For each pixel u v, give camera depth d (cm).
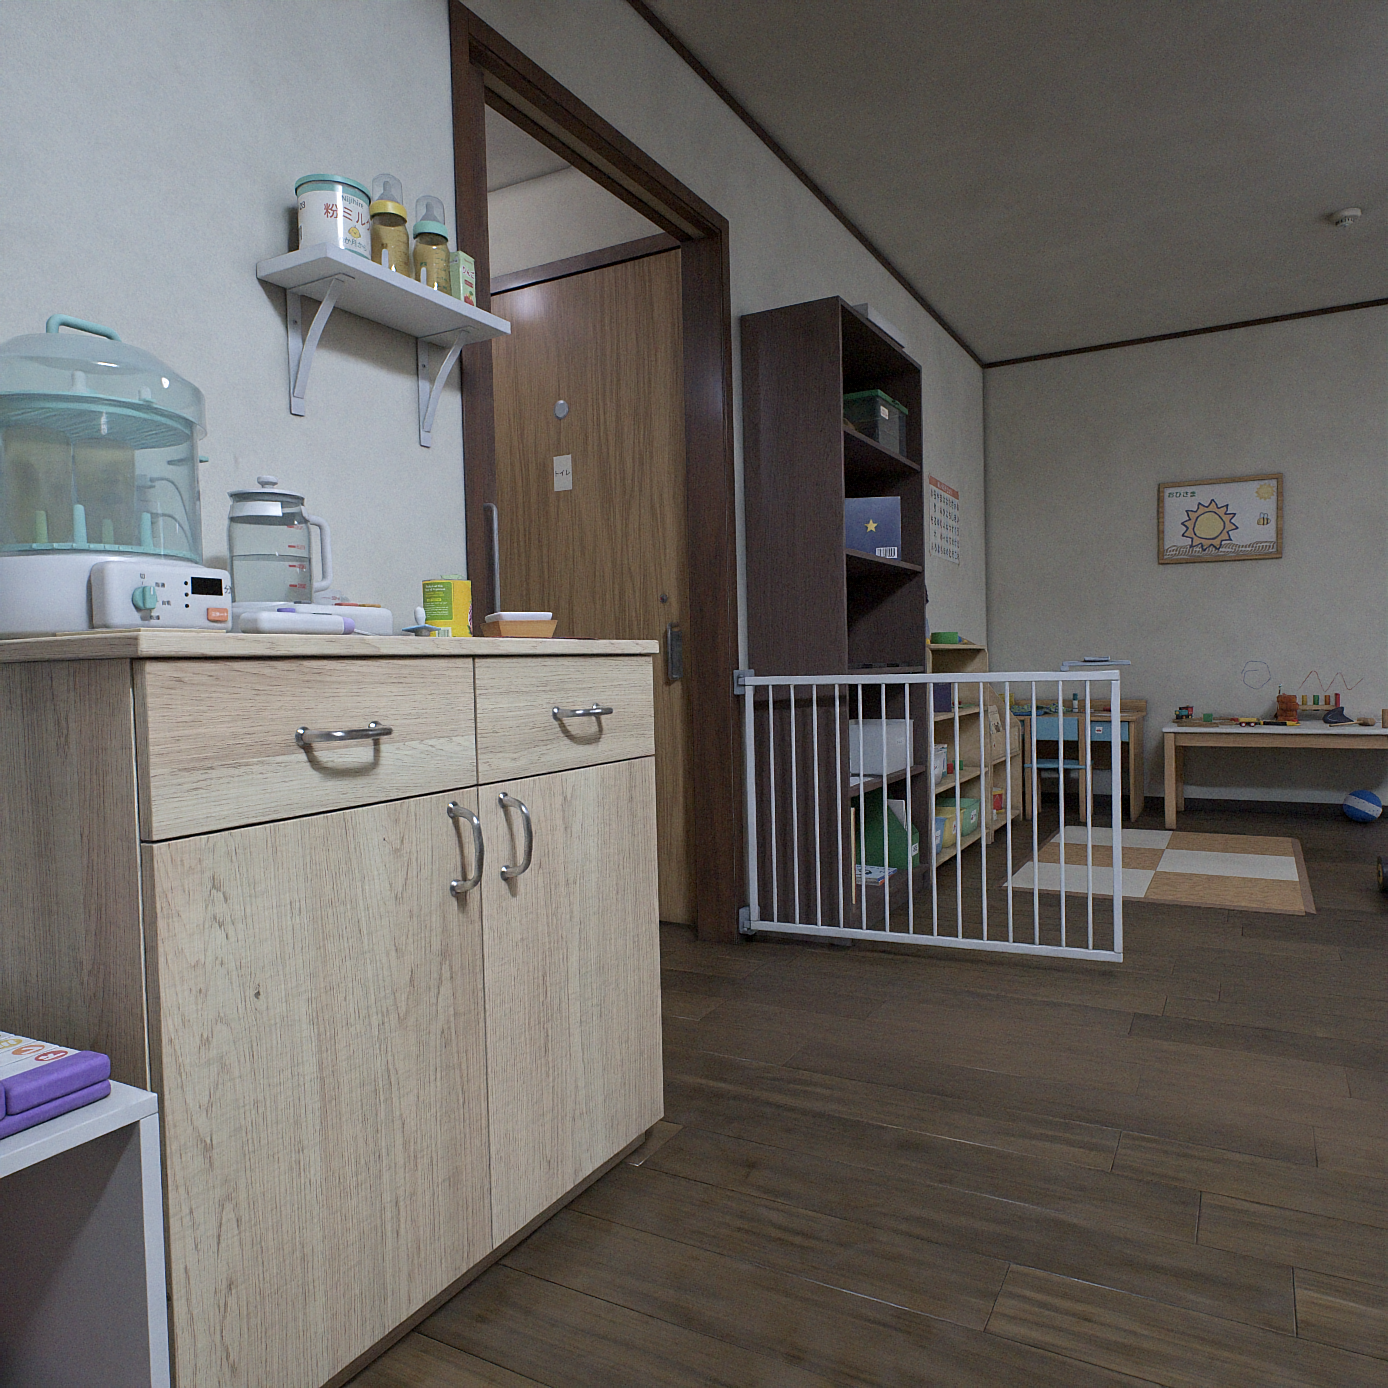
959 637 417.0
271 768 99.9
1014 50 264.3
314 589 139.2
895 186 338.8
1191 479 501.2
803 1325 120.6
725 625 281.3
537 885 136.8
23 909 99.6
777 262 311.8
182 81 138.5
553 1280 130.6
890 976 252.3
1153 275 424.3
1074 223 371.2
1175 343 502.1
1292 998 229.4
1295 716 458.2
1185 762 507.7
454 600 156.4
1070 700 531.1
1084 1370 111.8
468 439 187.6
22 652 96.3
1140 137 310.5
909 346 431.2
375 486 168.6
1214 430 495.4
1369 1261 130.5
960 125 300.9
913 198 348.0
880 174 330.2
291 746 102.0
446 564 183.3
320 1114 105.0
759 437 286.9
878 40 258.6
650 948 162.3
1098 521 522.8
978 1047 205.0
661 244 297.8
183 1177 91.5
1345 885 337.3
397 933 114.5
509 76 201.5
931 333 460.8
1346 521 470.6
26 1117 76.4
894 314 413.3
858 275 375.8
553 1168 139.6
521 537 328.9
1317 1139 163.3
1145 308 464.7
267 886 99.5
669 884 307.0
